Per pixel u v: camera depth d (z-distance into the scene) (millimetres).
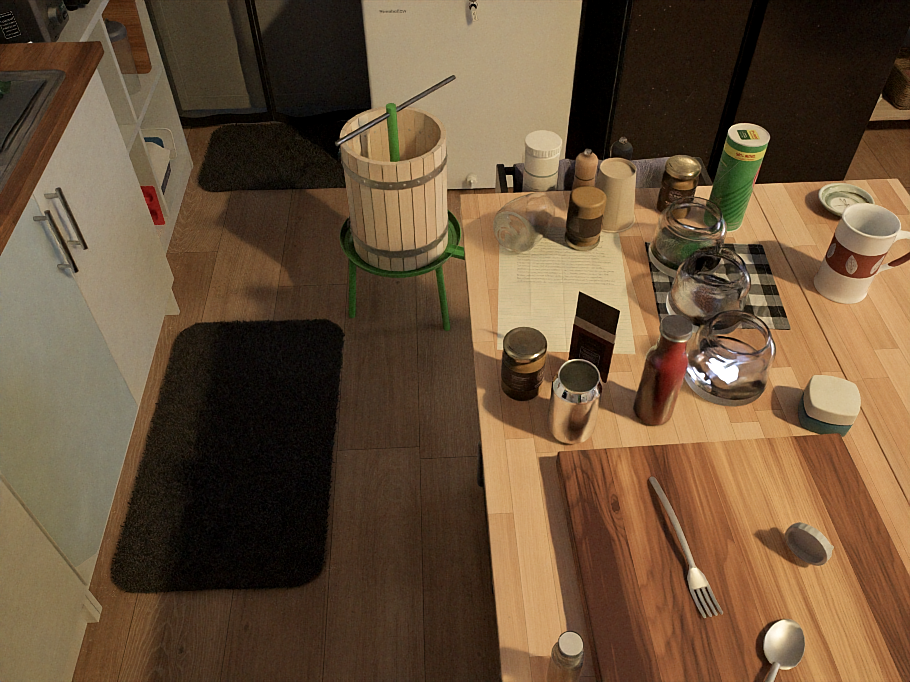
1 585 1411
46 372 1606
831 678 844
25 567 1494
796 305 1268
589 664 884
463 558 1956
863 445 1084
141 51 2648
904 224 1403
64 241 1628
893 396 1142
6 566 1429
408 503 2061
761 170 2804
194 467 2123
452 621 1848
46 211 1571
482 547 1976
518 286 1299
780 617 890
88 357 1804
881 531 962
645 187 1621
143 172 2620
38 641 1531
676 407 1129
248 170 3035
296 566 1926
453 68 2590
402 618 1853
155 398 2298
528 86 2652
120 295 2006
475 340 1218
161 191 2698
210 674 1766
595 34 2845
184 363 2371
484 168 2886
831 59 2501
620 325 1238
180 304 2560
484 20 2476
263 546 1963
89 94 1870
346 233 2385
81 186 1806
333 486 2096
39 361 1579
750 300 1275
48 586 1579
